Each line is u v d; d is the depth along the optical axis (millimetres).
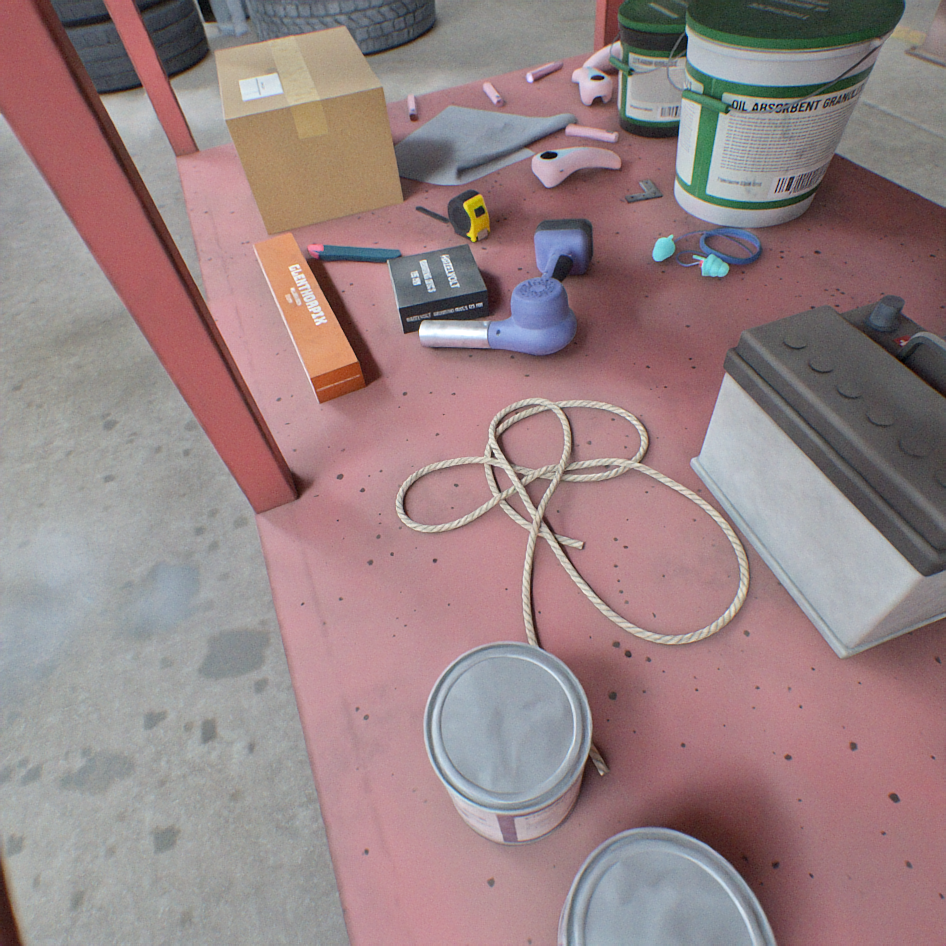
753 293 851
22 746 746
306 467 721
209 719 746
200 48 2326
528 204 1059
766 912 423
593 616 572
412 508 670
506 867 453
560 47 2111
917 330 537
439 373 804
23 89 357
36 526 963
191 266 1414
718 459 620
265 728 733
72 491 1003
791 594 564
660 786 478
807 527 519
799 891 429
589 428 720
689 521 627
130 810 689
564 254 851
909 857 436
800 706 505
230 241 1071
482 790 372
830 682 515
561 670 418
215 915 620
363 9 2107
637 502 648
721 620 550
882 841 443
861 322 550
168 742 733
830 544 498
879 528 437
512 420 730
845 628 513
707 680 525
